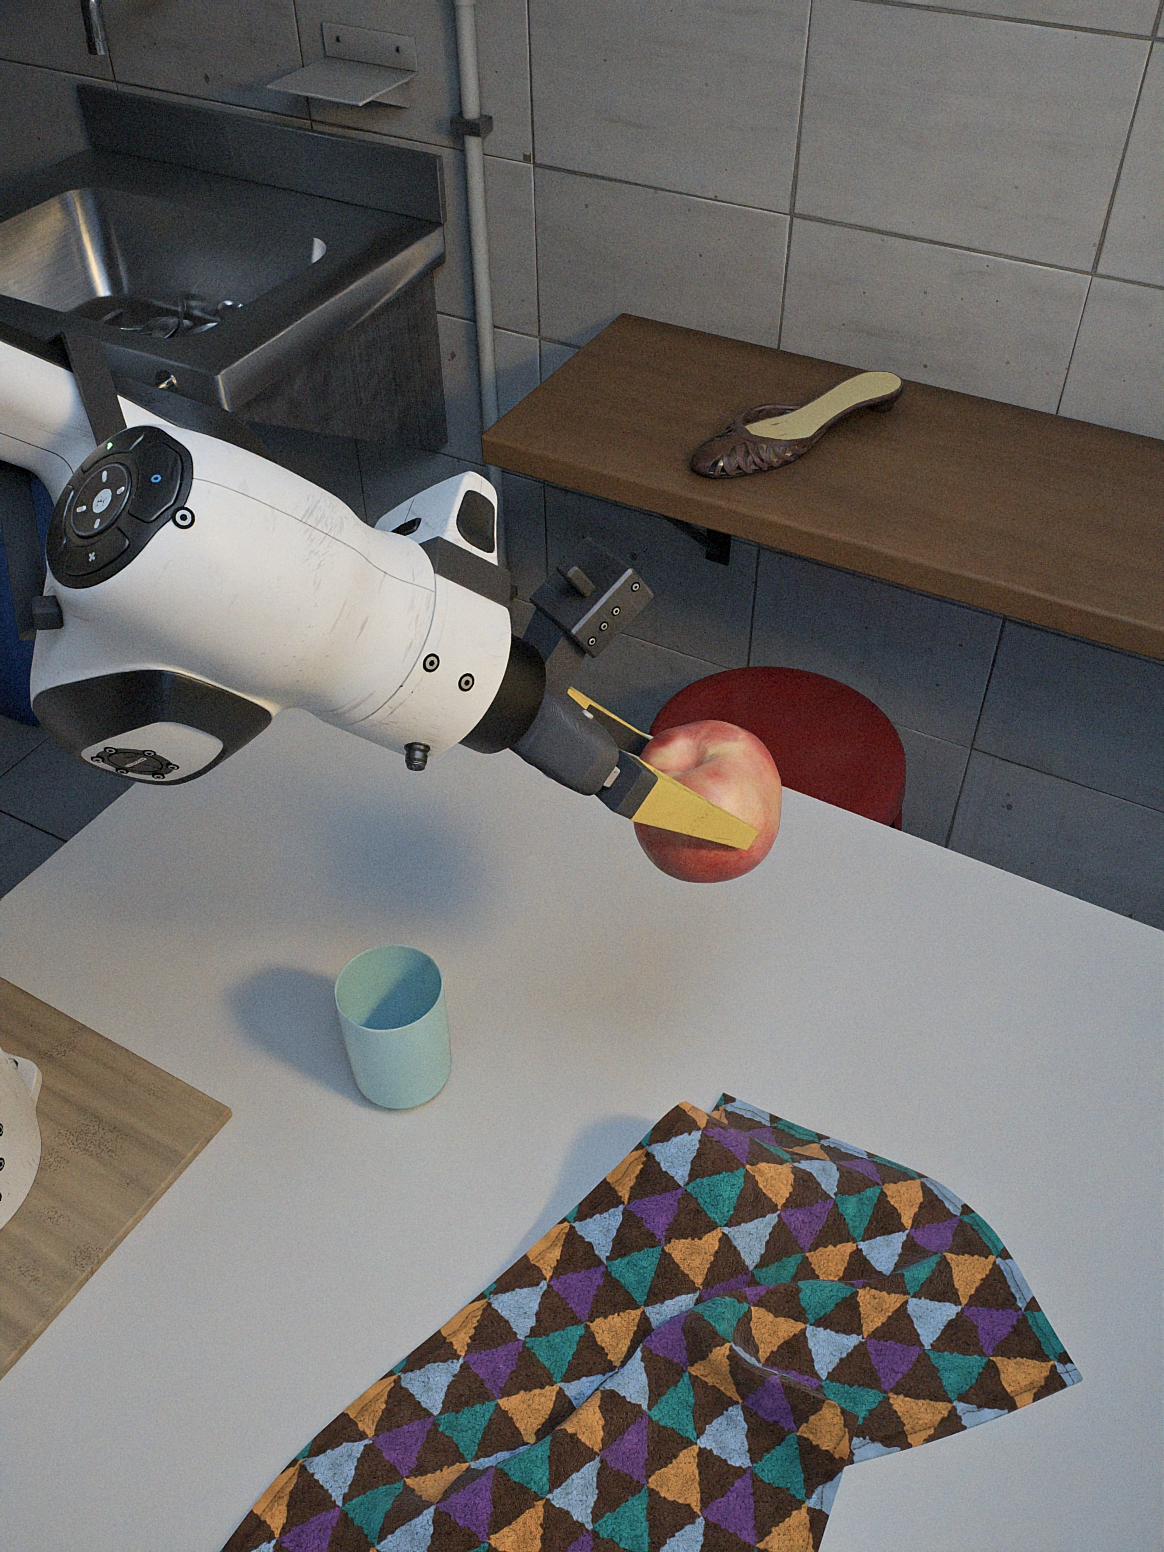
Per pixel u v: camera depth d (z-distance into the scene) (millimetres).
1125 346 1318
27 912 1061
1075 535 1236
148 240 1713
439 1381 795
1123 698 1562
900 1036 966
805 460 1333
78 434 595
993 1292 828
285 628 528
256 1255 856
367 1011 933
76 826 2109
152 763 595
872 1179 854
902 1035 966
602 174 1477
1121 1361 801
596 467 1332
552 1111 927
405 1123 922
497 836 1111
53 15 1713
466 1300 834
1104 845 1708
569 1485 740
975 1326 813
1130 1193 877
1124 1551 729
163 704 552
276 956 1026
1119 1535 735
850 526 1251
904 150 1306
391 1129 919
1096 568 1199
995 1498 749
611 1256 820
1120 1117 917
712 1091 936
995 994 991
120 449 515
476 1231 866
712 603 1778
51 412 580
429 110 1533
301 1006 993
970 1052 955
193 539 497
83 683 561
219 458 511
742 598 1748
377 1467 762
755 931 1036
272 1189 889
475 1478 737
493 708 620
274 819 1128
